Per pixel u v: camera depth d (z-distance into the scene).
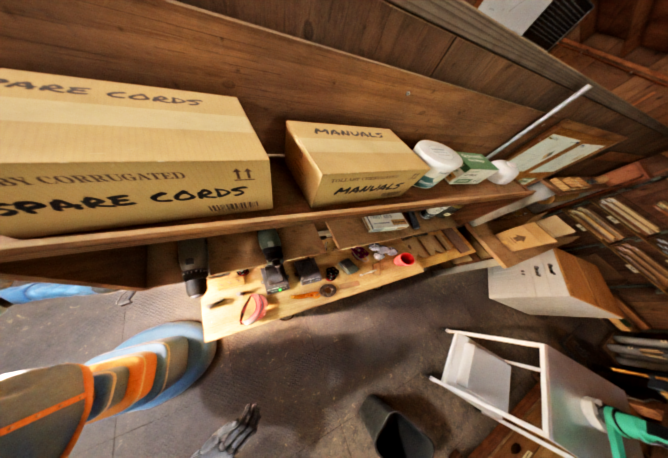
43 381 0.513
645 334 2.680
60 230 0.194
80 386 0.577
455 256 1.570
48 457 0.483
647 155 1.459
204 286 0.429
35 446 0.458
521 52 0.330
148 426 1.070
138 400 0.849
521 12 1.424
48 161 0.131
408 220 0.806
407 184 0.362
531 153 0.751
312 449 1.195
